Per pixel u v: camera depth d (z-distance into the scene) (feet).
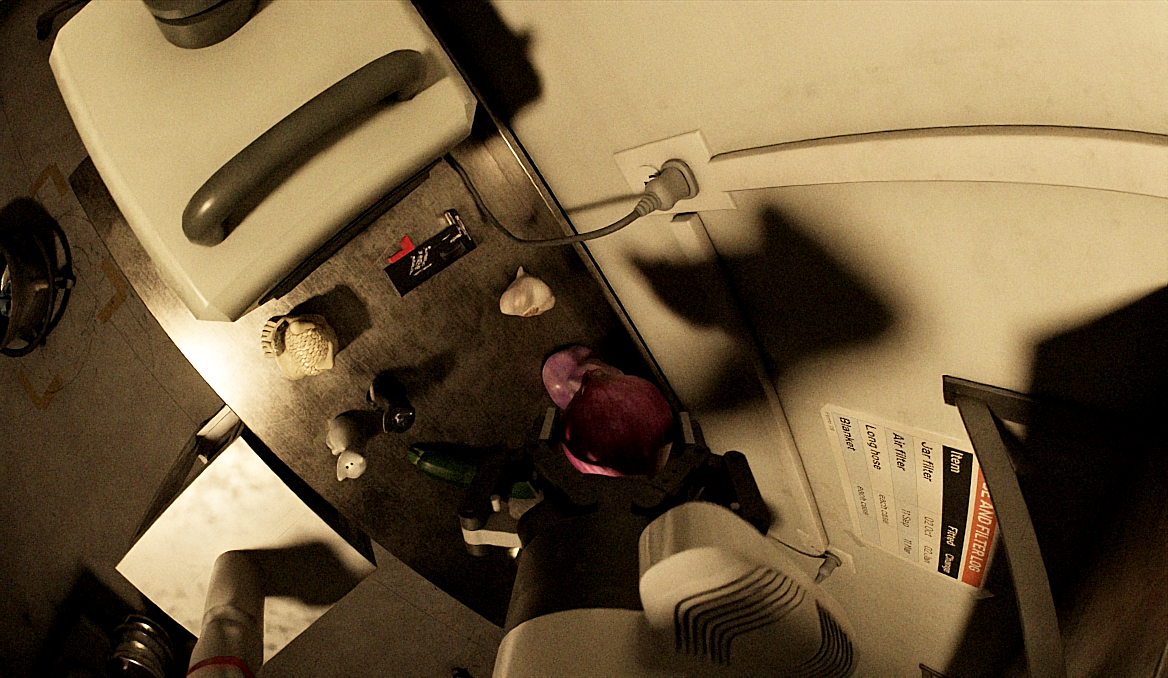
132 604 2.934
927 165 0.631
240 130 0.634
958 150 0.565
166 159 0.562
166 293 1.208
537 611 0.421
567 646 0.367
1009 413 0.827
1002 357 0.786
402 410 1.459
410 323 1.759
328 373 1.614
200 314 0.690
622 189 1.460
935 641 1.967
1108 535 0.578
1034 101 0.431
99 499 2.738
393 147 0.805
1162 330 0.406
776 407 1.638
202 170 0.610
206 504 1.689
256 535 1.849
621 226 1.129
